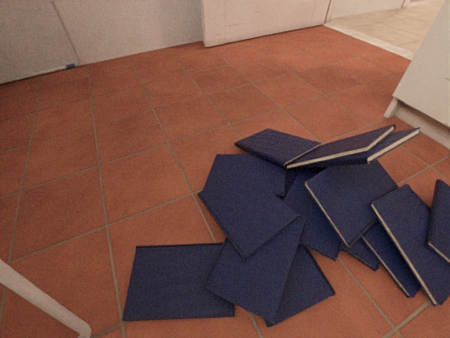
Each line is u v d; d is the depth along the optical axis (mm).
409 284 380
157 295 389
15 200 549
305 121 734
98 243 469
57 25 957
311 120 737
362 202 418
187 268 420
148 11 1071
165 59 1107
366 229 395
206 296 387
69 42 1017
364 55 1093
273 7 1199
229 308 373
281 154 533
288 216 422
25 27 914
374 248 403
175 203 532
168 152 651
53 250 459
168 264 426
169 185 570
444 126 622
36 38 954
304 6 1278
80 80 986
